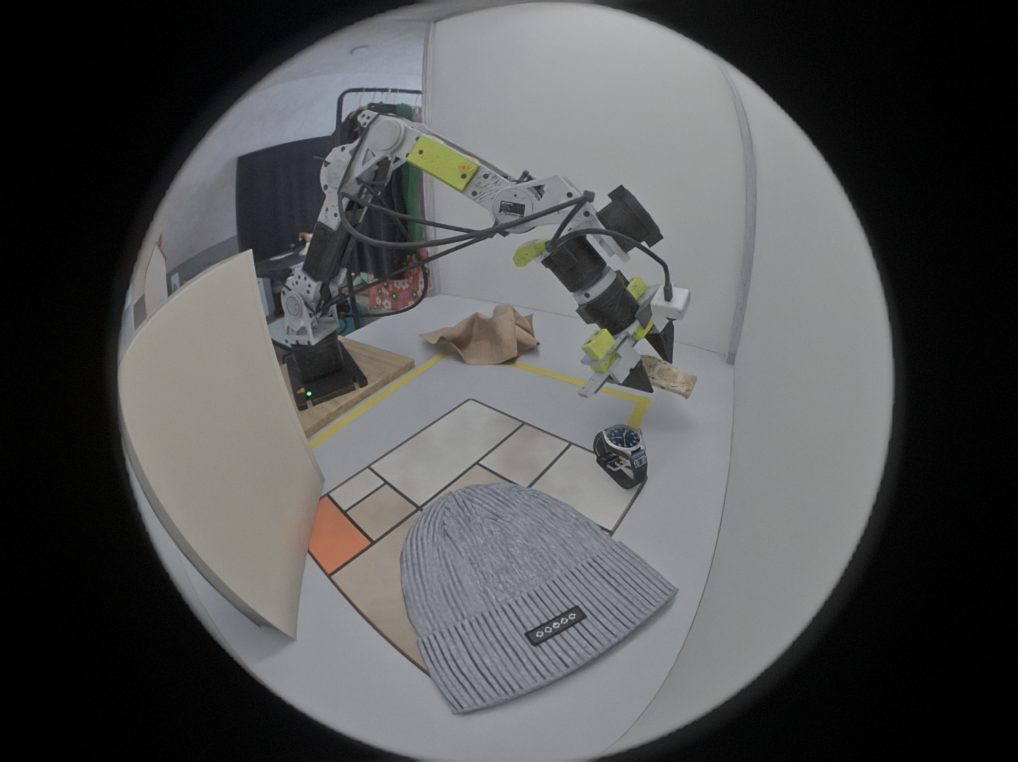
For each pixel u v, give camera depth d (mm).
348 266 1188
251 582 184
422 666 213
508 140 685
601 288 382
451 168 341
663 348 440
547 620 236
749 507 237
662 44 343
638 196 612
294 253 2239
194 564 145
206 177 1492
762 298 401
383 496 383
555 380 592
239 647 156
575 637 219
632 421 492
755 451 283
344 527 341
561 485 396
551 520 333
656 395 545
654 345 453
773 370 285
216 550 154
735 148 437
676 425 478
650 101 479
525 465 426
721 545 278
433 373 621
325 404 516
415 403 545
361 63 1530
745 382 445
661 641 220
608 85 501
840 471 90
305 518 323
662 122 496
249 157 1710
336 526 341
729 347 630
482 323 661
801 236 195
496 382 591
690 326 680
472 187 353
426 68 633
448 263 945
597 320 403
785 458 186
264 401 279
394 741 120
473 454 445
